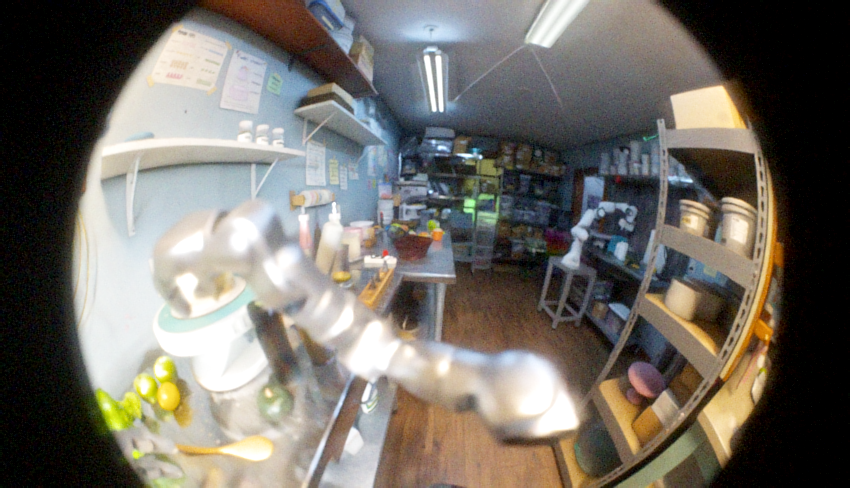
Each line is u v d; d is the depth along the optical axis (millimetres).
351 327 202
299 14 263
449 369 180
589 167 2437
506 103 1845
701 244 240
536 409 120
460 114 2417
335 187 1393
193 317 212
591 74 802
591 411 1018
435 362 191
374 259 1018
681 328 303
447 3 492
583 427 829
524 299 2725
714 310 250
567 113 1655
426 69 1170
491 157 3514
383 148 2366
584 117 1587
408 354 216
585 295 1938
